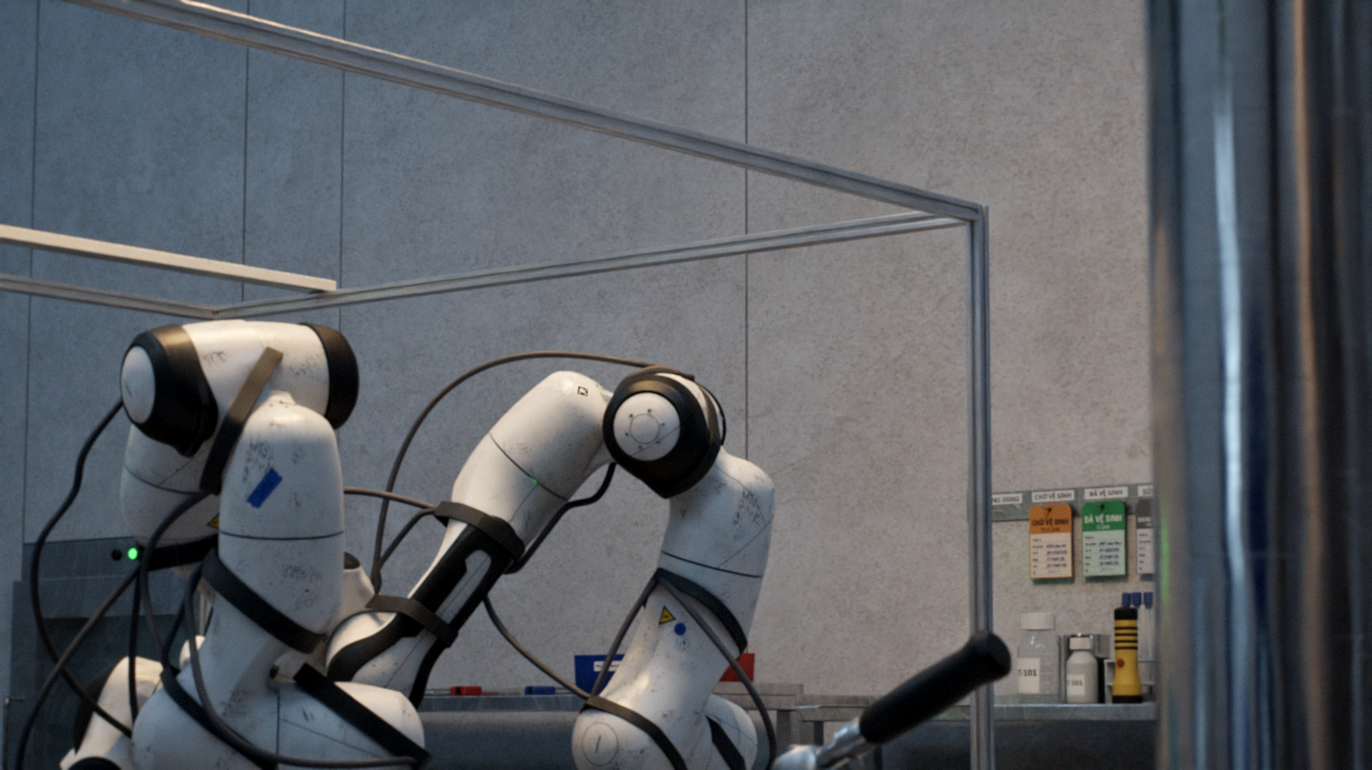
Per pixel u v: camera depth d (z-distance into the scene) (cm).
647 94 545.0
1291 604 123.7
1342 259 125.6
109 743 278.0
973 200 496.3
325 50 255.1
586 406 302.2
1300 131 126.0
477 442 564.2
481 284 381.3
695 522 299.1
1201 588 125.7
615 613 538.1
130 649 276.3
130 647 276.2
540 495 302.9
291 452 255.1
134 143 637.5
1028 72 491.6
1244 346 125.6
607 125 283.2
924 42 505.8
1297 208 125.6
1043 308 485.4
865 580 503.1
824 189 516.6
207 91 623.8
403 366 578.8
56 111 655.7
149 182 633.1
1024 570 483.0
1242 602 124.4
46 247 364.5
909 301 502.7
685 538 299.4
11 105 666.3
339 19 599.9
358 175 592.0
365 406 584.6
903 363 502.3
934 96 503.4
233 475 256.4
